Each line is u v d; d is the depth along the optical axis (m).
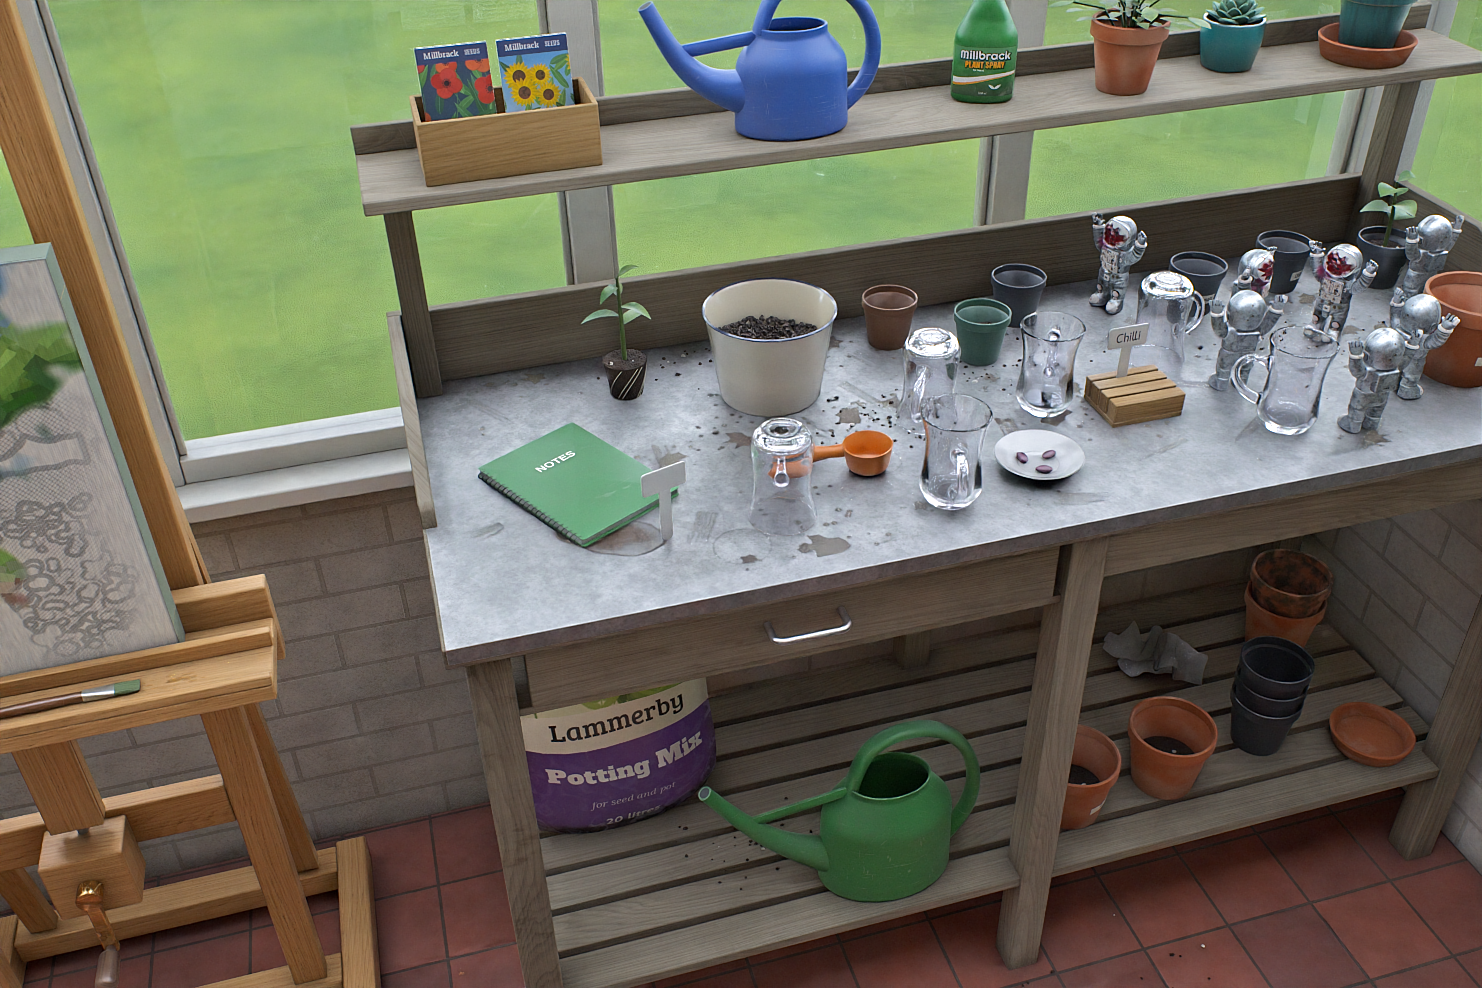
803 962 2.127
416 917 2.211
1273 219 2.100
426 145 1.542
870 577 1.514
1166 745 2.136
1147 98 1.767
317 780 2.272
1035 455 1.667
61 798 1.670
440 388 1.819
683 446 1.710
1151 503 1.590
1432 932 2.149
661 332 1.906
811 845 1.925
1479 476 1.778
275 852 1.864
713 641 1.550
